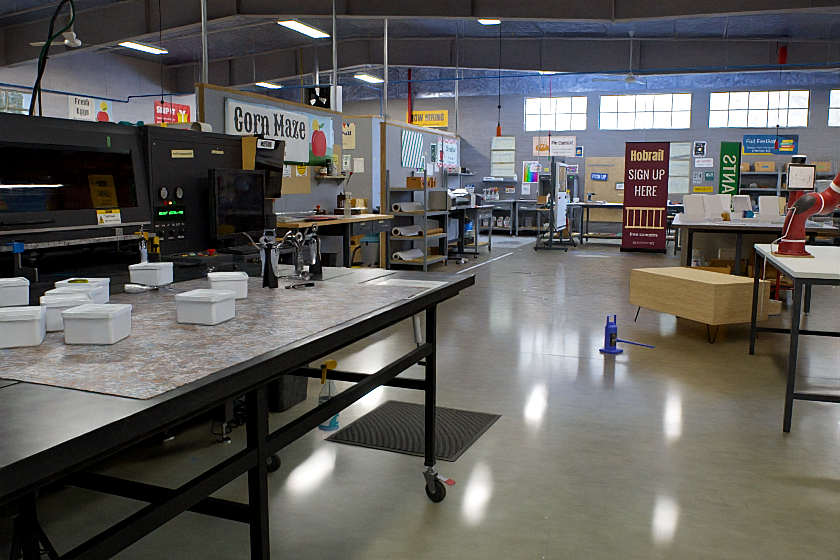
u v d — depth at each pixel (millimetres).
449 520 2692
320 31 11704
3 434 976
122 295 2212
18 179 3492
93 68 14786
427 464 2834
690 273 6342
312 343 1599
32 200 3554
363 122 13910
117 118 15508
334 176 8646
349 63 15576
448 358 5237
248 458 1606
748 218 7757
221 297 1756
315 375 2975
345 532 2592
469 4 9676
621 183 17628
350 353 5376
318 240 2808
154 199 3275
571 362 5133
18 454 905
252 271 2865
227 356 1433
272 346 1526
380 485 3006
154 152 3257
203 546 2477
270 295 2230
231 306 1814
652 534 2580
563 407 4084
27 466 901
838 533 2571
